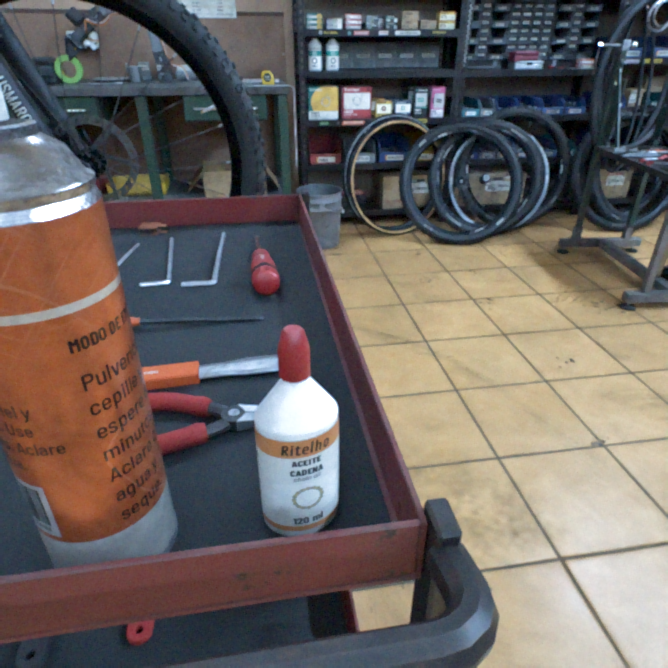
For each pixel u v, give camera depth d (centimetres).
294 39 304.5
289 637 47.9
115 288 21.1
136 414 23.5
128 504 24.5
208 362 44.8
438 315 227.3
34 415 20.4
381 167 319.8
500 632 105.9
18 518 30.3
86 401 21.0
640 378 185.3
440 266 276.5
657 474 144.4
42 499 22.9
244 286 58.6
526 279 261.5
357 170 349.2
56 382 19.9
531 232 325.2
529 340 208.4
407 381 183.3
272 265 57.5
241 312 53.1
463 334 212.6
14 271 17.5
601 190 326.5
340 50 311.1
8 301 17.9
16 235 17.1
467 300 240.4
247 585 25.4
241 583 25.2
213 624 56.9
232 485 32.5
